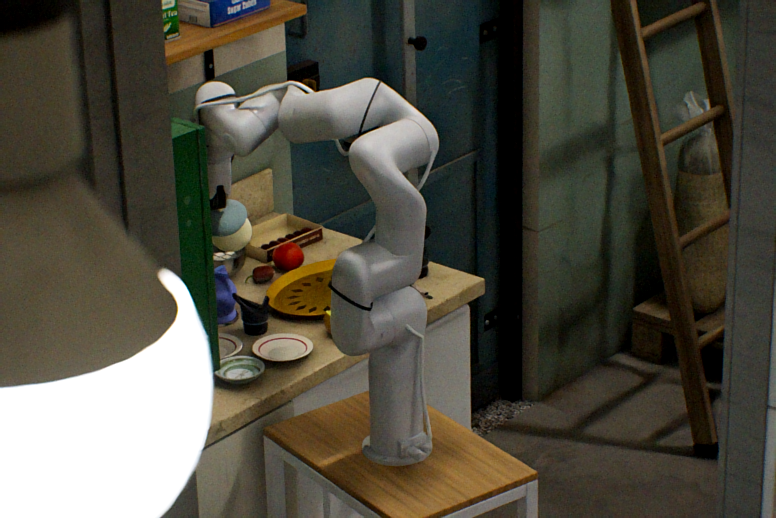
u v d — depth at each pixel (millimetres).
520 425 5668
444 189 5361
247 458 3933
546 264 5638
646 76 5200
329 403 4106
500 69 5409
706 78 5478
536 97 5417
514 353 5724
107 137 2870
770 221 2167
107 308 531
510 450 5548
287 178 4747
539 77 5390
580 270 5774
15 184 522
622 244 5904
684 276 5339
